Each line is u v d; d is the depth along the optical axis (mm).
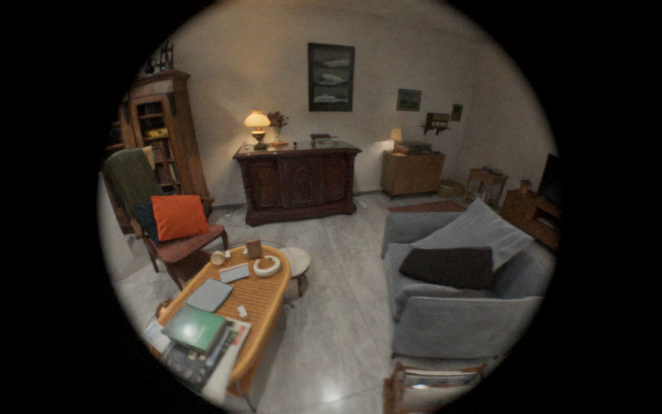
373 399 984
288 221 2729
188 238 1591
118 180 1319
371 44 2562
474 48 2906
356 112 2925
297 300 1613
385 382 926
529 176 2538
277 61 2386
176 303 978
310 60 2465
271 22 2169
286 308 1542
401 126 3202
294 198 2605
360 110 2927
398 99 2984
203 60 2154
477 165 3398
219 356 735
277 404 950
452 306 837
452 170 3879
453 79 3069
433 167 3177
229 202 3000
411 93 2992
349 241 2341
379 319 1463
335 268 1948
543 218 2154
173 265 1416
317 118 2821
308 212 2668
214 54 2161
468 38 2753
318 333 1363
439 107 3226
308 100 2672
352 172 2629
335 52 2493
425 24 2538
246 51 2245
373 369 1142
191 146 2323
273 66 2400
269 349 1245
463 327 826
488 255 1057
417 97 3043
